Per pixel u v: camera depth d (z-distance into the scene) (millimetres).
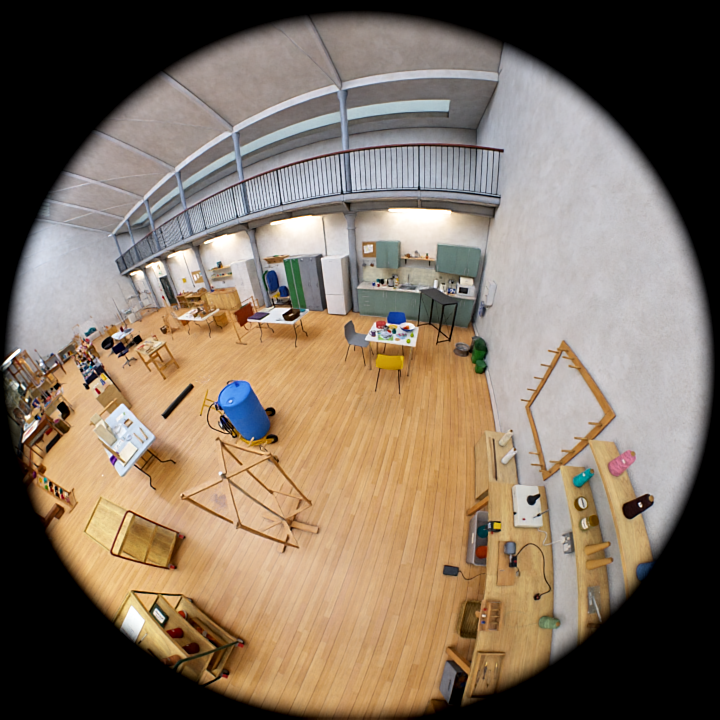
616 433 748
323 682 676
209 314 5602
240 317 4981
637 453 552
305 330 5698
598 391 969
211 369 4520
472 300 4829
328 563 1672
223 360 4796
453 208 3848
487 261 4297
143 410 3425
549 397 1636
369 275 5900
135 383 4231
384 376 4011
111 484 1981
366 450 2801
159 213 8574
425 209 4027
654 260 463
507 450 2136
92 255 6839
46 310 4718
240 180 4605
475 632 938
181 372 4504
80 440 2520
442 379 3842
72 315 6503
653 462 431
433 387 3692
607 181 636
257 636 982
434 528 1899
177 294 9026
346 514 2115
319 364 4424
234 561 1591
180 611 897
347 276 5856
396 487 2349
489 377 3594
